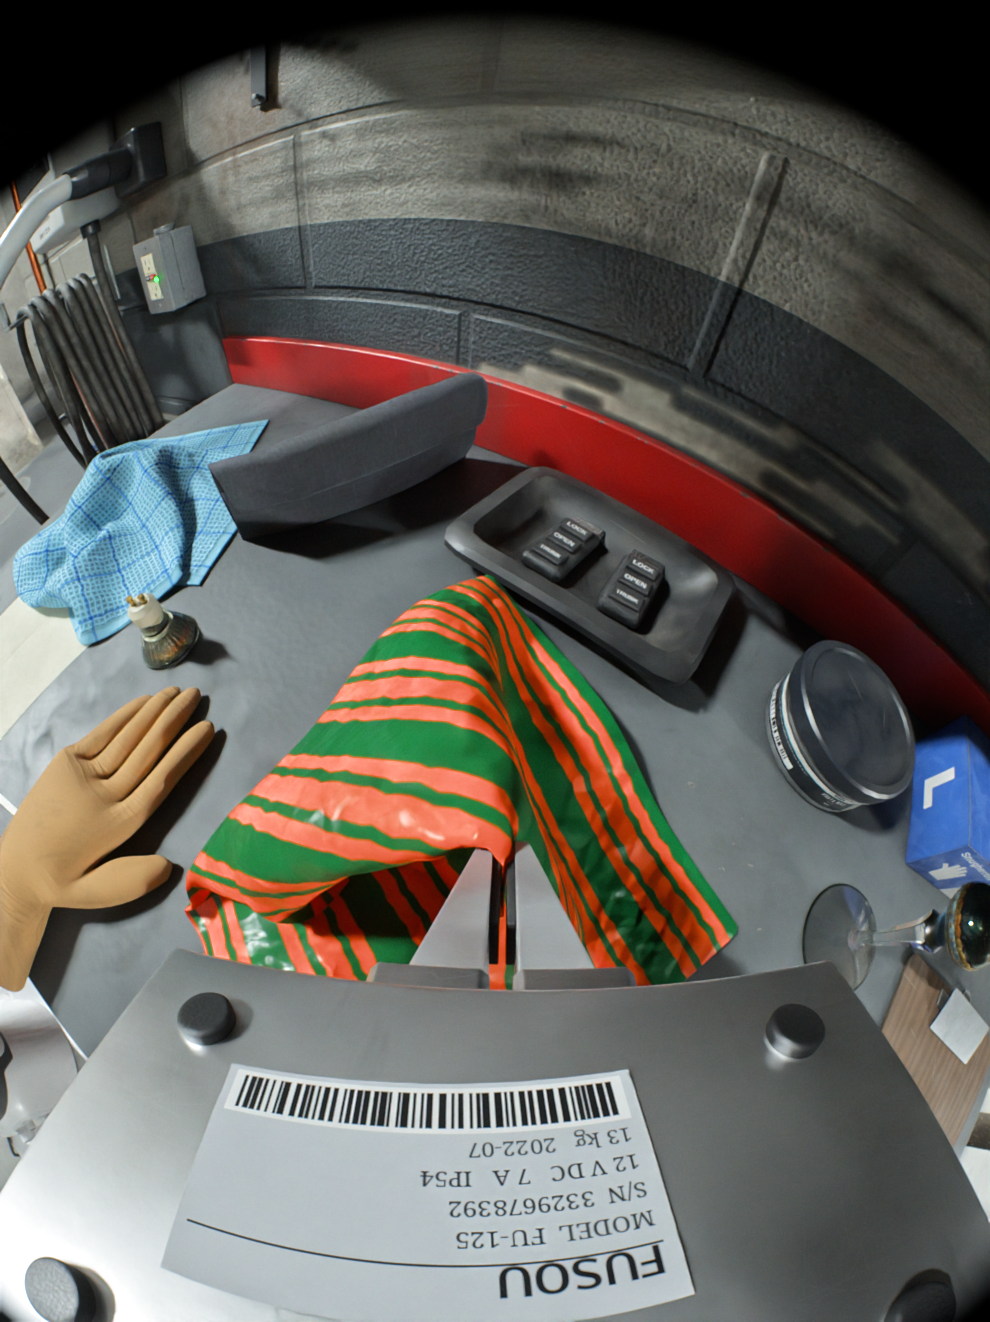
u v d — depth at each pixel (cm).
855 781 22.3
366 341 33.6
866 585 26.9
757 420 23.9
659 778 26.8
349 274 26.7
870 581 26.7
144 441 36.5
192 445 37.0
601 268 19.6
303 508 30.5
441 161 14.3
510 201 16.7
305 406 40.7
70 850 18.7
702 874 24.8
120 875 19.8
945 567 21.7
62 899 18.0
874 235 7.3
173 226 20.2
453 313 27.8
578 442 32.8
